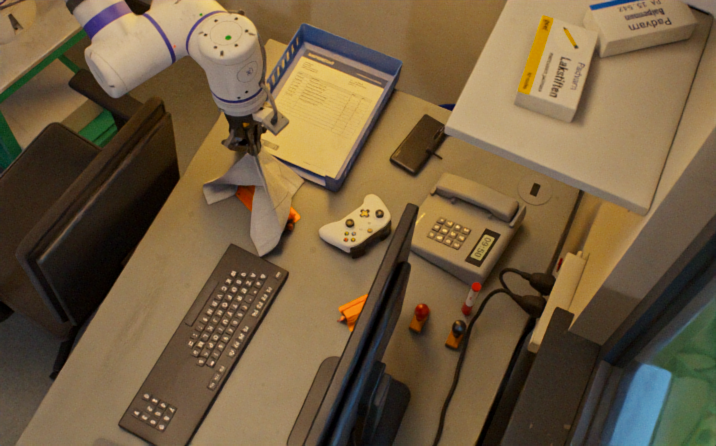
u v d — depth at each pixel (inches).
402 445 69.03
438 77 105.85
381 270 56.85
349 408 55.07
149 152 71.84
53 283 69.75
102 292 80.70
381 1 98.82
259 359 71.74
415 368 71.72
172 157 77.00
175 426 68.61
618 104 50.88
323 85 82.90
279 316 73.34
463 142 80.83
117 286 74.12
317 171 78.71
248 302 72.98
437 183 76.63
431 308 73.94
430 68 105.08
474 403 70.58
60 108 100.91
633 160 49.30
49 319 84.47
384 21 101.53
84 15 59.89
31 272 67.87
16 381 100.07
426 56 103.52
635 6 51.98
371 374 59.14
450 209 76.28
